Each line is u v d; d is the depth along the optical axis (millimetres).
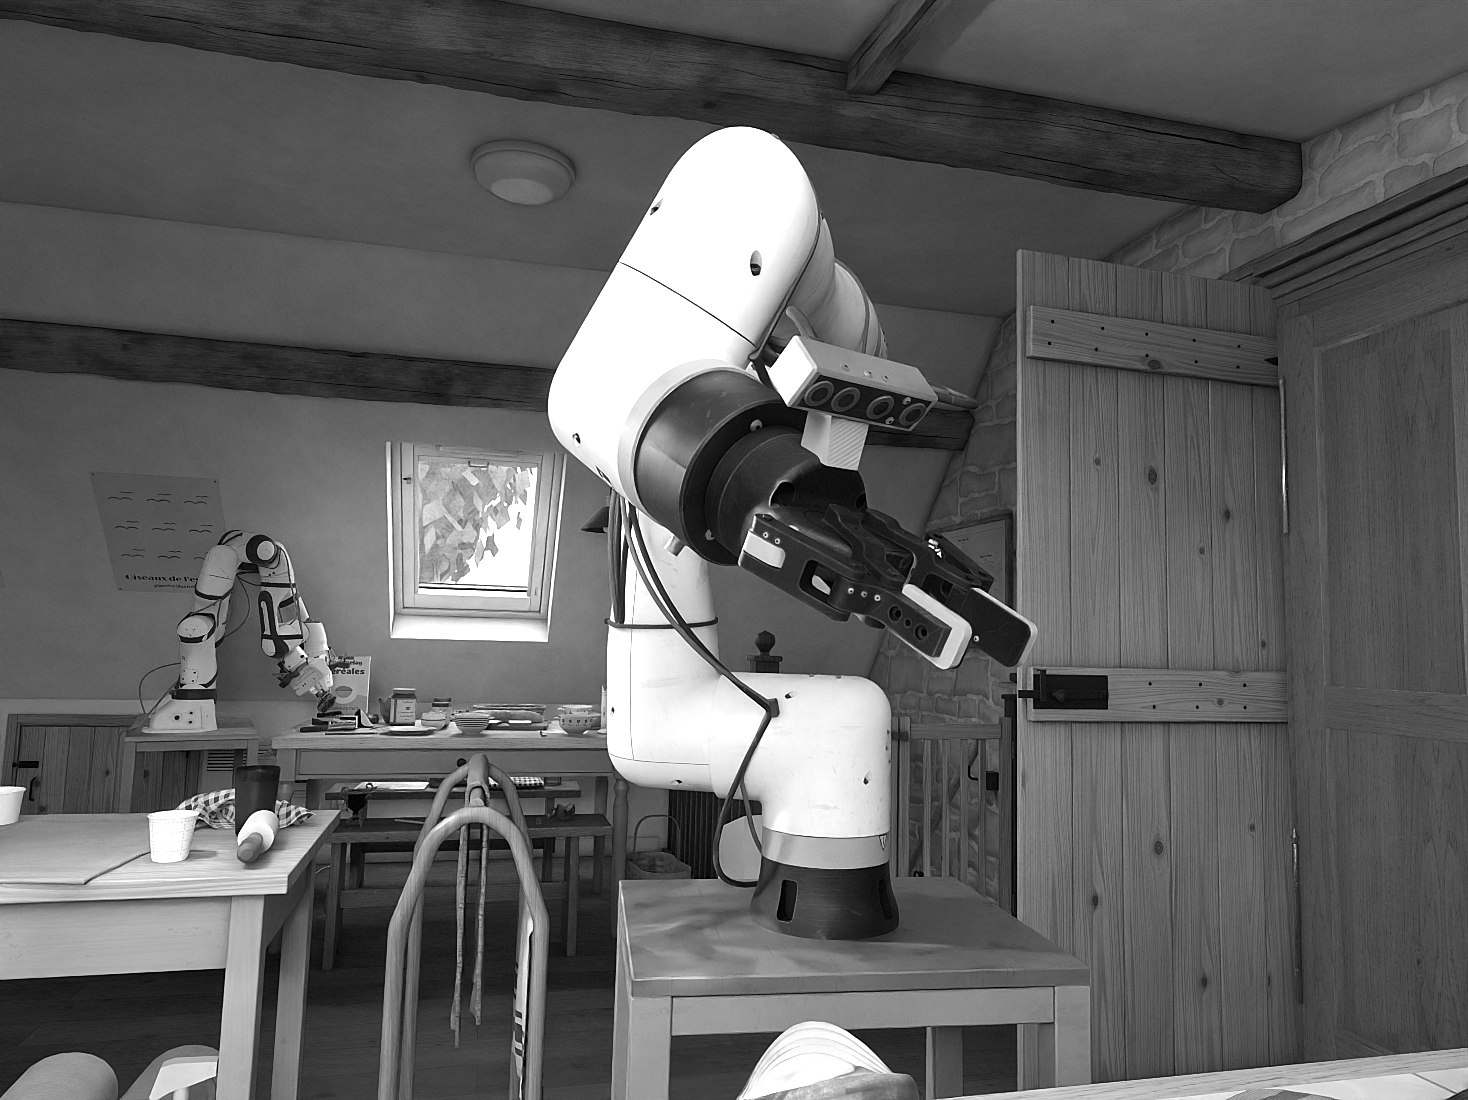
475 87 2245
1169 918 2077
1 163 2978
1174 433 2190
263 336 3672
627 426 553
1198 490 2195
